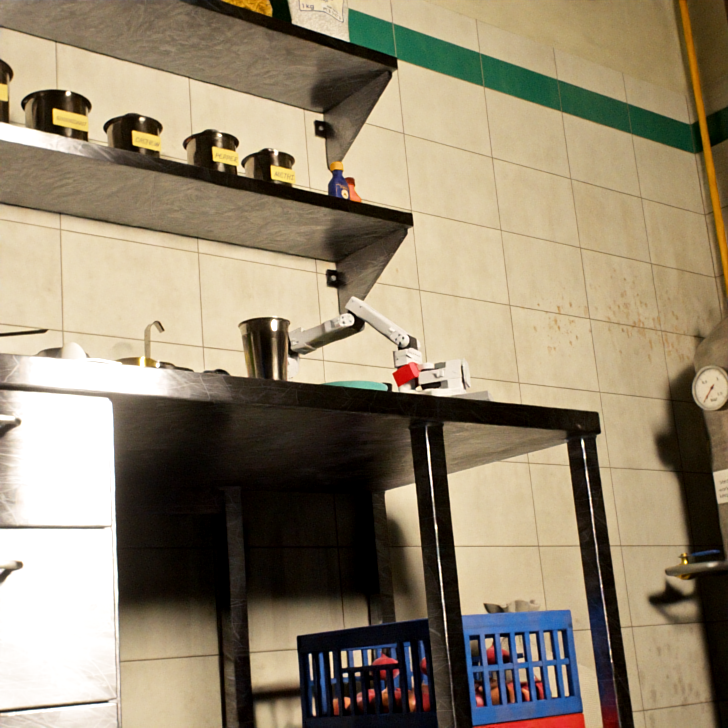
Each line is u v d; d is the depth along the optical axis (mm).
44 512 1424
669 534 3182
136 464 2005
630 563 3056
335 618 2450
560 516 2939
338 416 1769
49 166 2075
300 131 2719
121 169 2111
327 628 2432
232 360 2449
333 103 2721
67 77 2371
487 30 3229
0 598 1367
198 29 2368
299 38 2434
